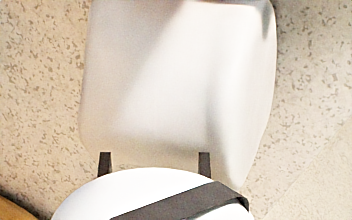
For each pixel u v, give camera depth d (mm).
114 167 391
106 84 267
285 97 327
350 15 292
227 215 207
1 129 401
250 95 264
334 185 858
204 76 255
